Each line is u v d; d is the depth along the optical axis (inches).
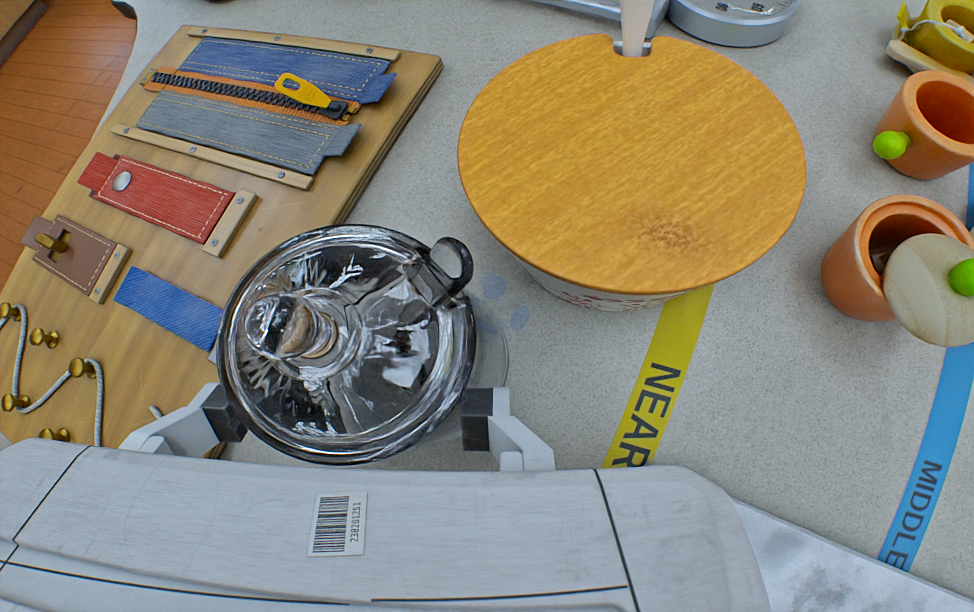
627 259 5.46
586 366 8.30
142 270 9.50
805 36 9.47
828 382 7.50
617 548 3.48
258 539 3.63
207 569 3.31
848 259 6.60
